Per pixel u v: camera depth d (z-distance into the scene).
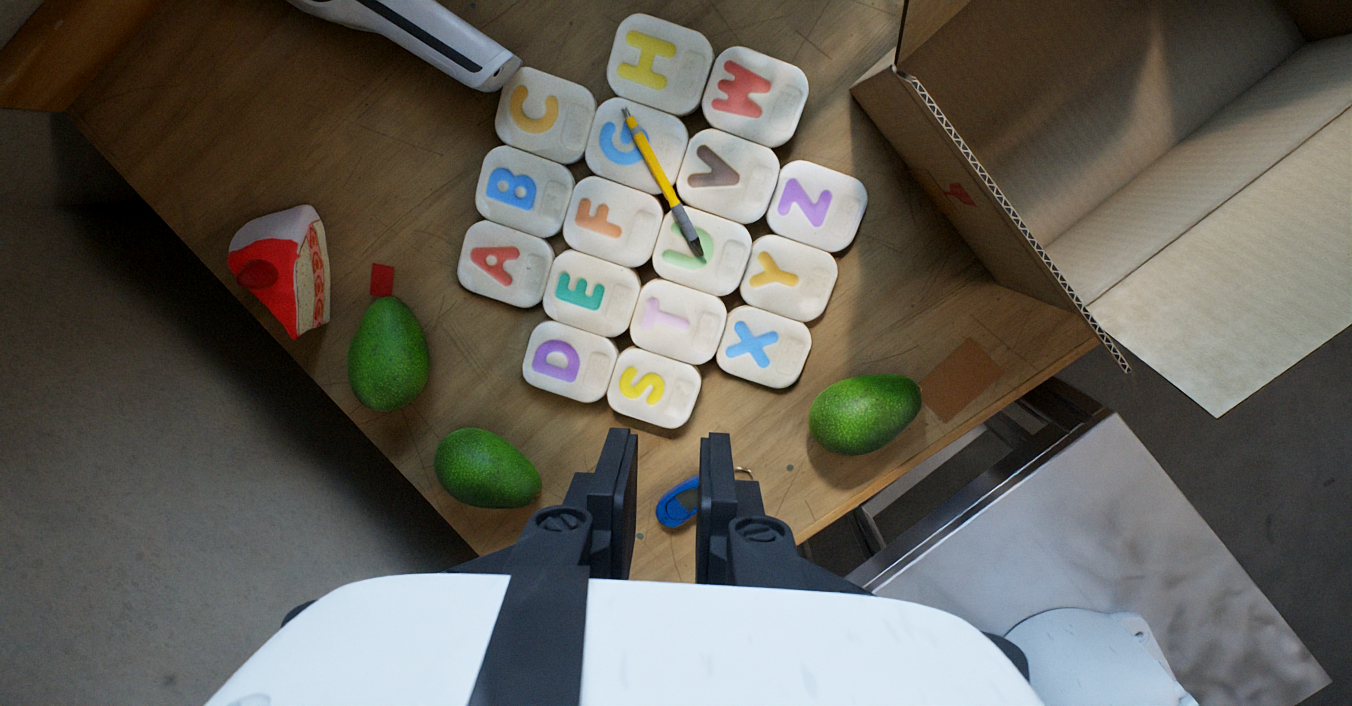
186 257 0.869
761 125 0.570
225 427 0.752
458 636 0.085
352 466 0.882
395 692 0.074
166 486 0.651
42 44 0.527
